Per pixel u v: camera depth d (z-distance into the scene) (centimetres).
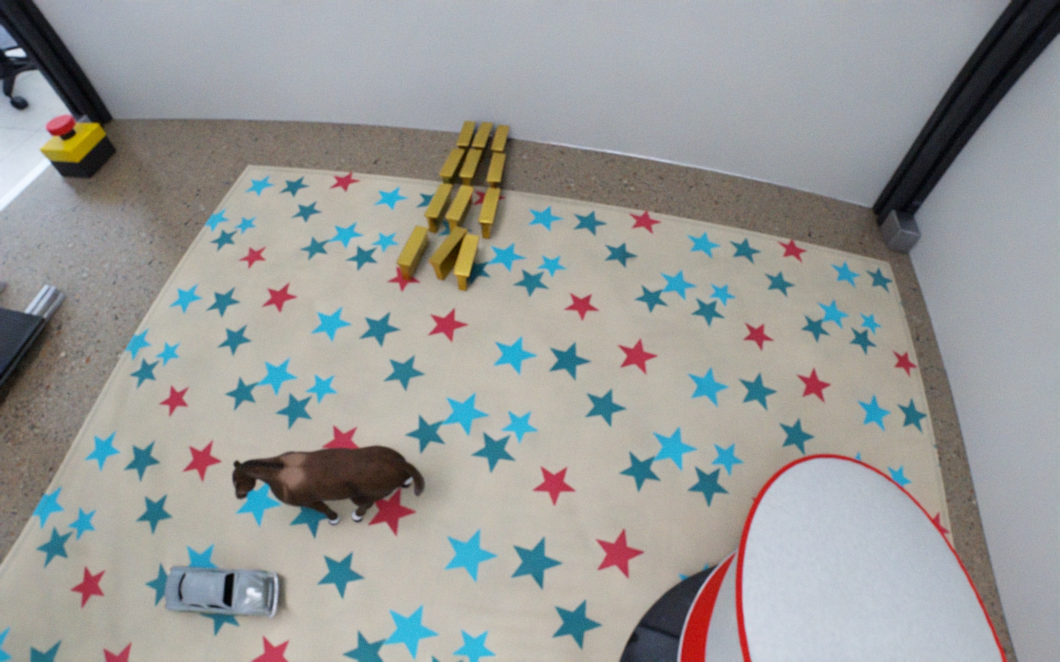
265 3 53.1
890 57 45.4
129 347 47.0
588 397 45.8
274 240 55.3
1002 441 38.4
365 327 49.2
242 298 50.7
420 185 60.5
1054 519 32.0
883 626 23.6
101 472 39.5
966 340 45.4
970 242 46.1
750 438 43.8
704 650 28.2
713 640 26.9
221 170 62.6
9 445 40.2
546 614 35.7
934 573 28.1
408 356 47.5
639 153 64.6
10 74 200.4
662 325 50.3
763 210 60.5
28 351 46.2
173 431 42.3
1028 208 38.4
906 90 47.8
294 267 53.1
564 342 48.9
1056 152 35.9
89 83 65.1
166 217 57.7
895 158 55.3
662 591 36.7
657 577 37.3
